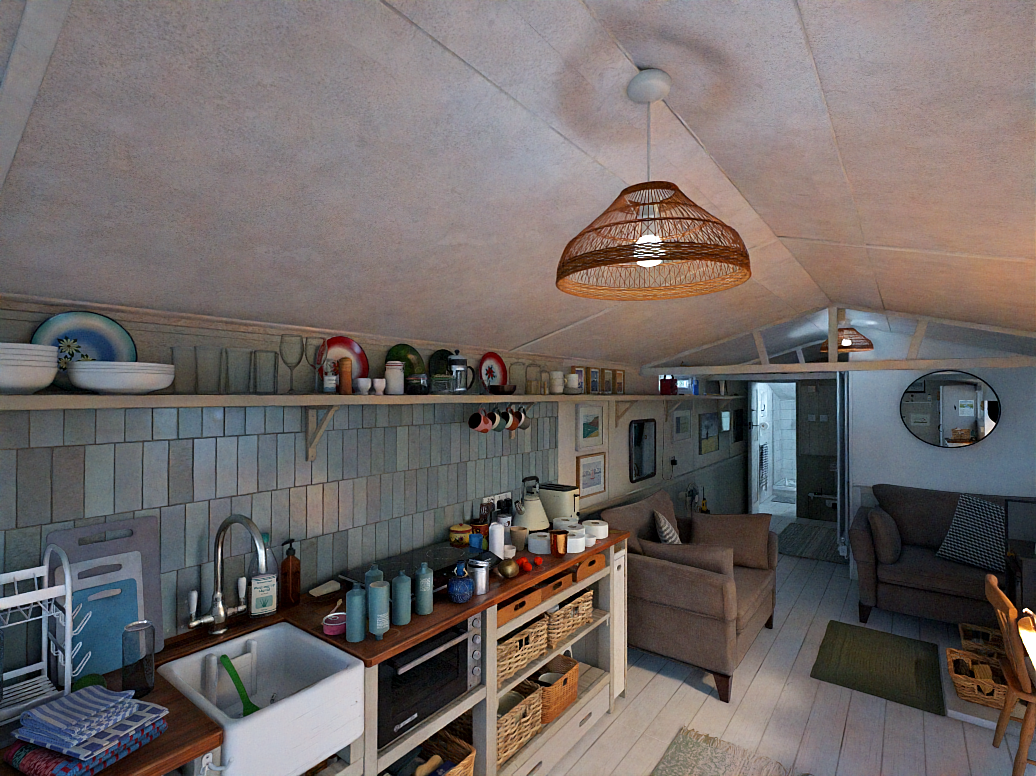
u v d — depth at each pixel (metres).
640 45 0.927
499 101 0.996
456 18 0.814
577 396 3.116
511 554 2.345
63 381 1.362
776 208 1.706
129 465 1.504
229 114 0.899
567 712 2.333
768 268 2.455
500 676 1.983
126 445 1.498
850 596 4.232
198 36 0.752
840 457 4.809
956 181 1.191
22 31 0.685
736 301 2.931
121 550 1.470
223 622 1.622
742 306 3.078
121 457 1.489
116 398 1.305
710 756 2.343
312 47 0.809
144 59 0.768
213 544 1.685
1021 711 2.628
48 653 1.361
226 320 1.690
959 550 3.665
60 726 1.017
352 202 1.225
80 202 1.028
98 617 1.391
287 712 1.264
